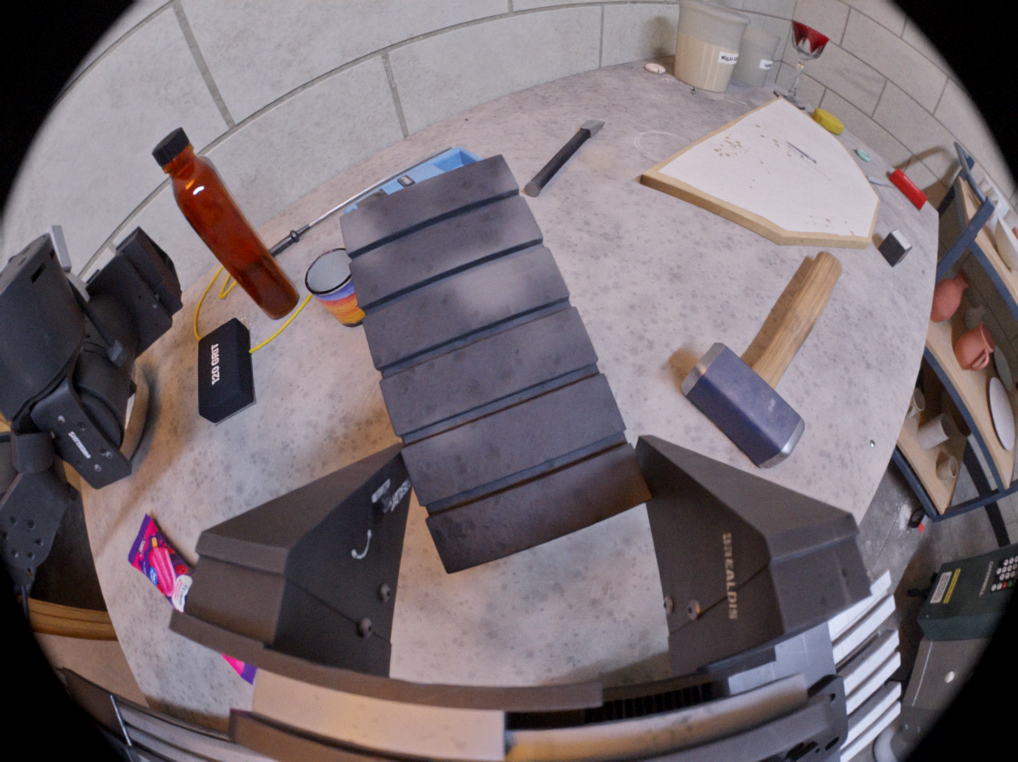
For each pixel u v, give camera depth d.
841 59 0.633
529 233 0.144
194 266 0.376
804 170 0.394
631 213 0.372
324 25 0.264
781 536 0.058
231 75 0.240
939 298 0.584
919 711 0.354
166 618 0.221
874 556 0.888
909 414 0.819
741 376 0.249
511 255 0.148
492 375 0.136
